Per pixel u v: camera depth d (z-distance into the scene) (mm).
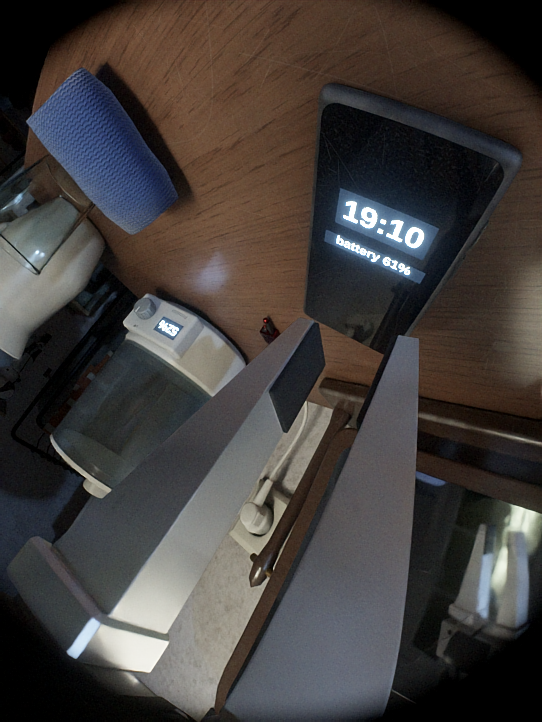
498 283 137
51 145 154
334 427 334
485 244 127
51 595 58
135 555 65
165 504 73
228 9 102
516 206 107
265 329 316
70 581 60
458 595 180
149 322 381
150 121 174
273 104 128
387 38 87
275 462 462
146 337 374
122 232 330
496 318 154
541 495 180
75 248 336
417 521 222
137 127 184
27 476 1977
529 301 134
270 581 269
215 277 295
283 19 97
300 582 55
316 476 299
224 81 130
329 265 178
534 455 198
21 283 305
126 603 60
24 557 65
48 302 333
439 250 131
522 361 165
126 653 60
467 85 86
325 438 331
